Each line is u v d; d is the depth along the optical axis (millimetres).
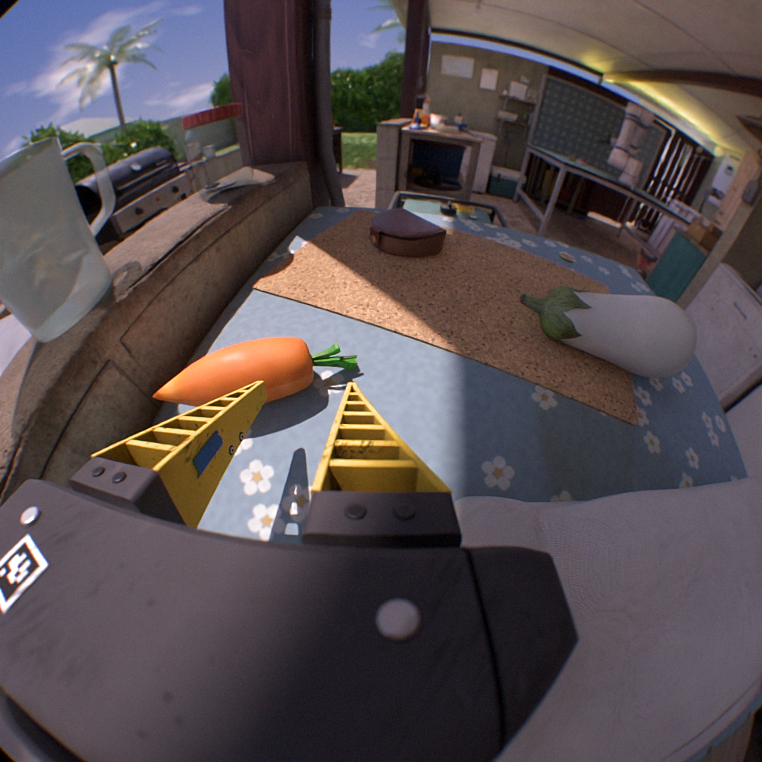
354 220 359
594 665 75
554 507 123
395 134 1134
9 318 225
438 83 2409
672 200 2567
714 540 89
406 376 200
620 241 3010
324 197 473
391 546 51
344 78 7088
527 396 195
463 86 2389
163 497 58
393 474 72
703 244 893
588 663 76
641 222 3252
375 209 395
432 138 1144
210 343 211
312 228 345
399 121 1313
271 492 146
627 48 835
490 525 118
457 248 320
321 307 238
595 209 3428
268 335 218
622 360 190
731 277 681
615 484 153
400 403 186
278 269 275
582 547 104
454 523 53
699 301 911
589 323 189
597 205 3334
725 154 1475
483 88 2350
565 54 1605
